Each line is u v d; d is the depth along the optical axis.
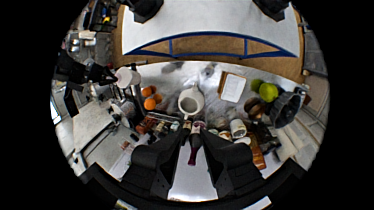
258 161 0.199
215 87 0.332
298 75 0.527
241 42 0.792
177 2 0.152
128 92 0.461
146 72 0.373
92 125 0.353
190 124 0.411
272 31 0.116
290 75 0.646
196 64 0.305
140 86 0.427
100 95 0.422
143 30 0.234
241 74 0.277
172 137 0.068
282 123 0.241
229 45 0.869
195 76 0.330
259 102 0.304
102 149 0.250
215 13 0.161
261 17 0.105
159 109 0.473
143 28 0.228
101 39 0.776
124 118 0.366
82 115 0.385
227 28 0.182
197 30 0.211
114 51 1.274
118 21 0.810
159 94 0.418
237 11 0.131
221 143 0.052
